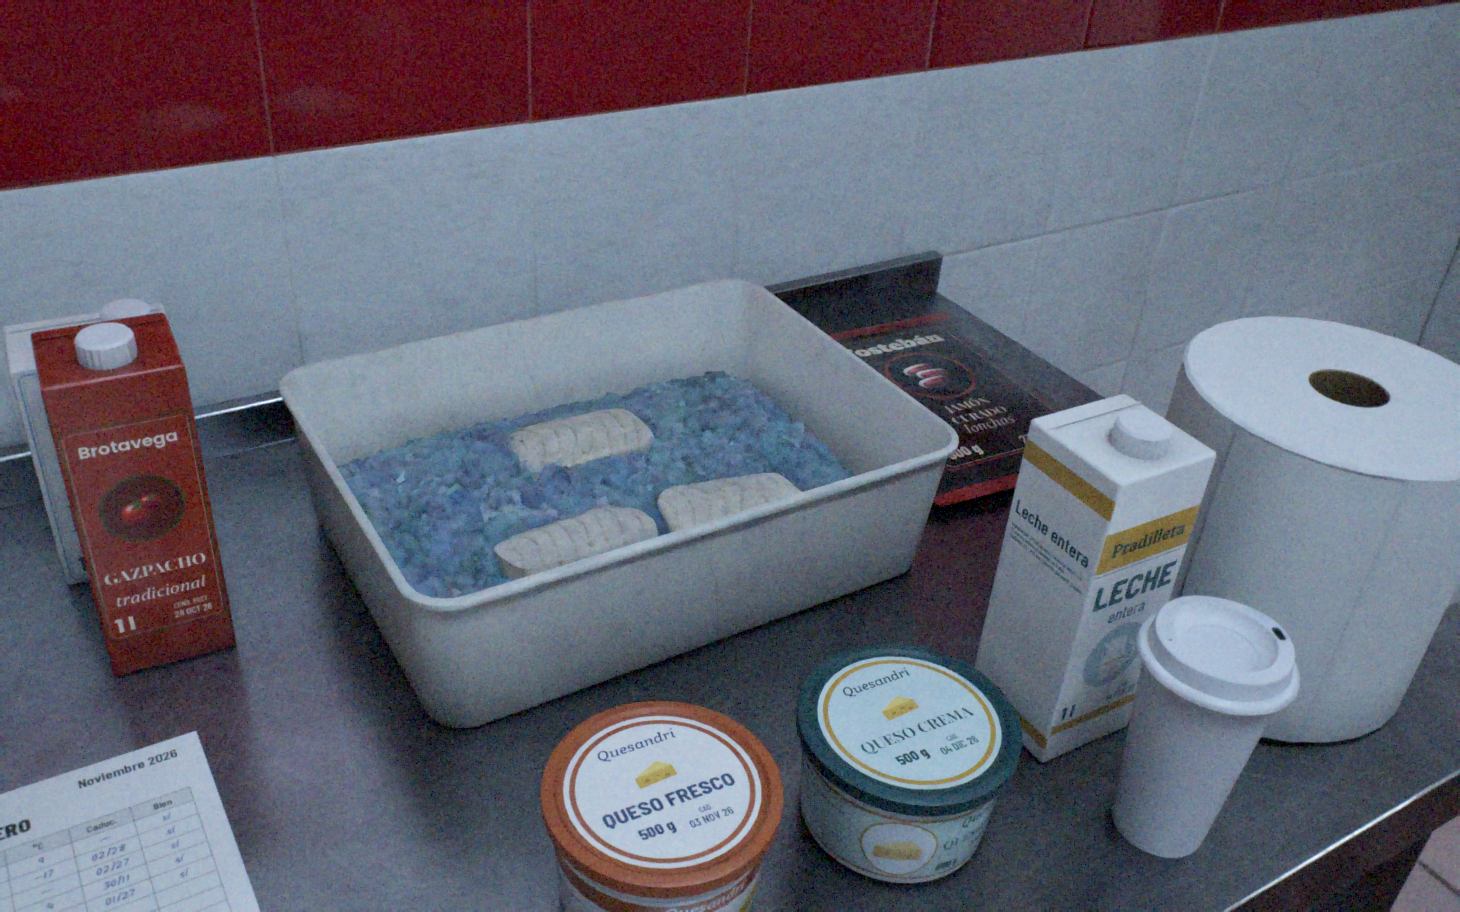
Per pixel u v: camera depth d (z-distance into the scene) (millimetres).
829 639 844
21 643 796
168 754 724
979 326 1245
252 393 993
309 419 901
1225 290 1620
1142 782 688
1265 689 627
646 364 1038
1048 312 1456
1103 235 1439
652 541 741
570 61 993
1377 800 753
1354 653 748
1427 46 1583
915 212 1268
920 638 851
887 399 917
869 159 1202
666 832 609
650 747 655
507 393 980
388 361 916
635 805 622
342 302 994
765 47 1080
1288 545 720
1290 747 785
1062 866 698
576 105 1015
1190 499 691
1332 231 1681
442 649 712
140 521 730
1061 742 758
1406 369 784
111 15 812
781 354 1023
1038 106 1283
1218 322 1649
